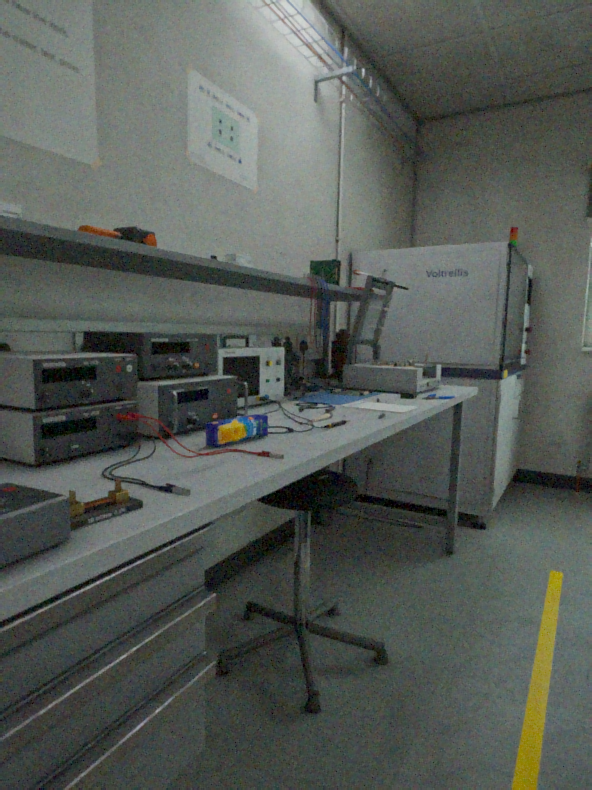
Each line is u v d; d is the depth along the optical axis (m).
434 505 2.860
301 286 1.836
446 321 2.722
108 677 0.585
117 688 0.633
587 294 3.509
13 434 0.873
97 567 0.554
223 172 1.931
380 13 2.540
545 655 1.693
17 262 1.276
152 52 1.592
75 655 0.575
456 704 1.460
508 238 3.586
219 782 1.192
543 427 3.600
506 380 2.777
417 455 2.875
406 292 2.811
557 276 3.462
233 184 1.990
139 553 0.606
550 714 1.429
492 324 2.611
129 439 1.023
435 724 1.383
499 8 2.481
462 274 2.658
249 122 2.045
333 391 2.015
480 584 2.170
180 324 1.727
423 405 1.738
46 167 1.322
